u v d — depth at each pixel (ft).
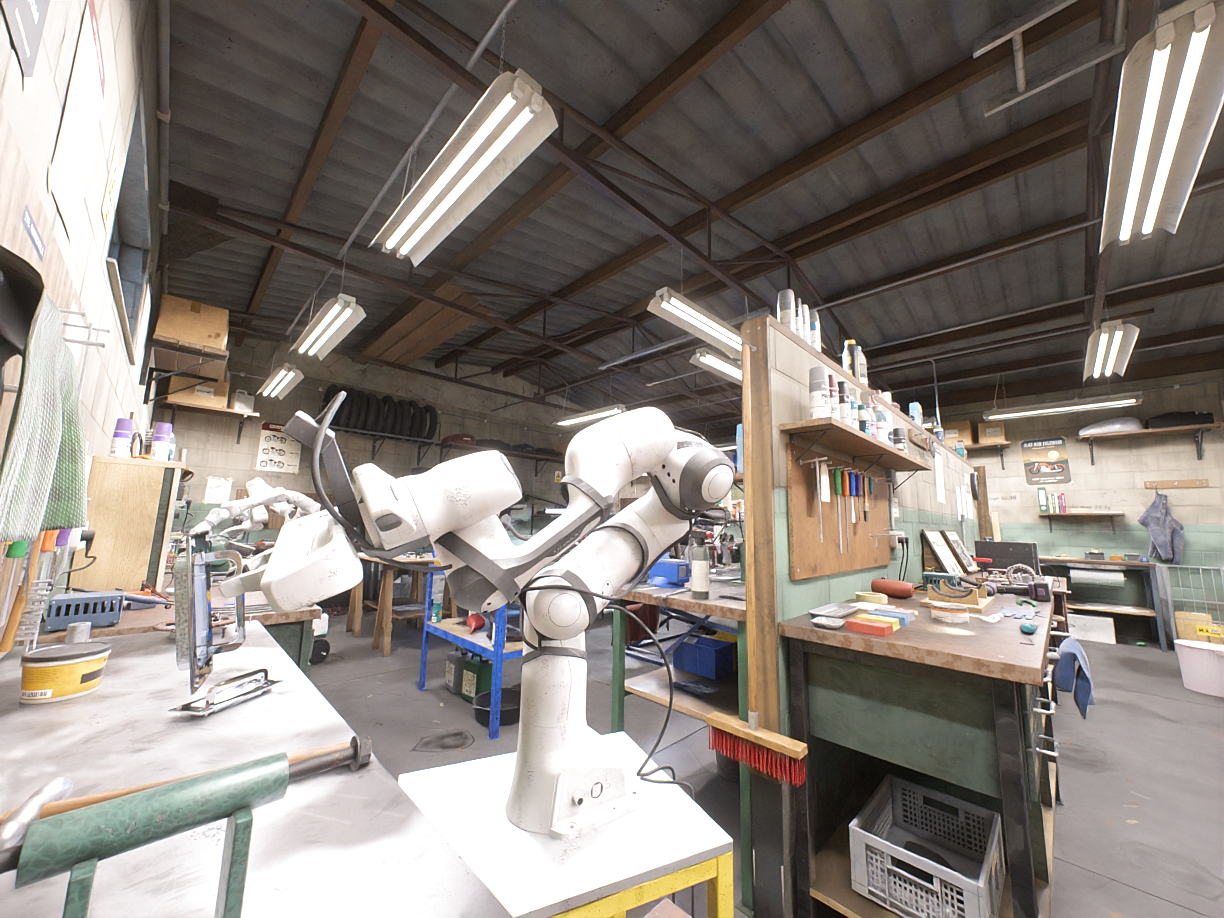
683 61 7.252
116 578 5.559
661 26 6.824
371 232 11.505
